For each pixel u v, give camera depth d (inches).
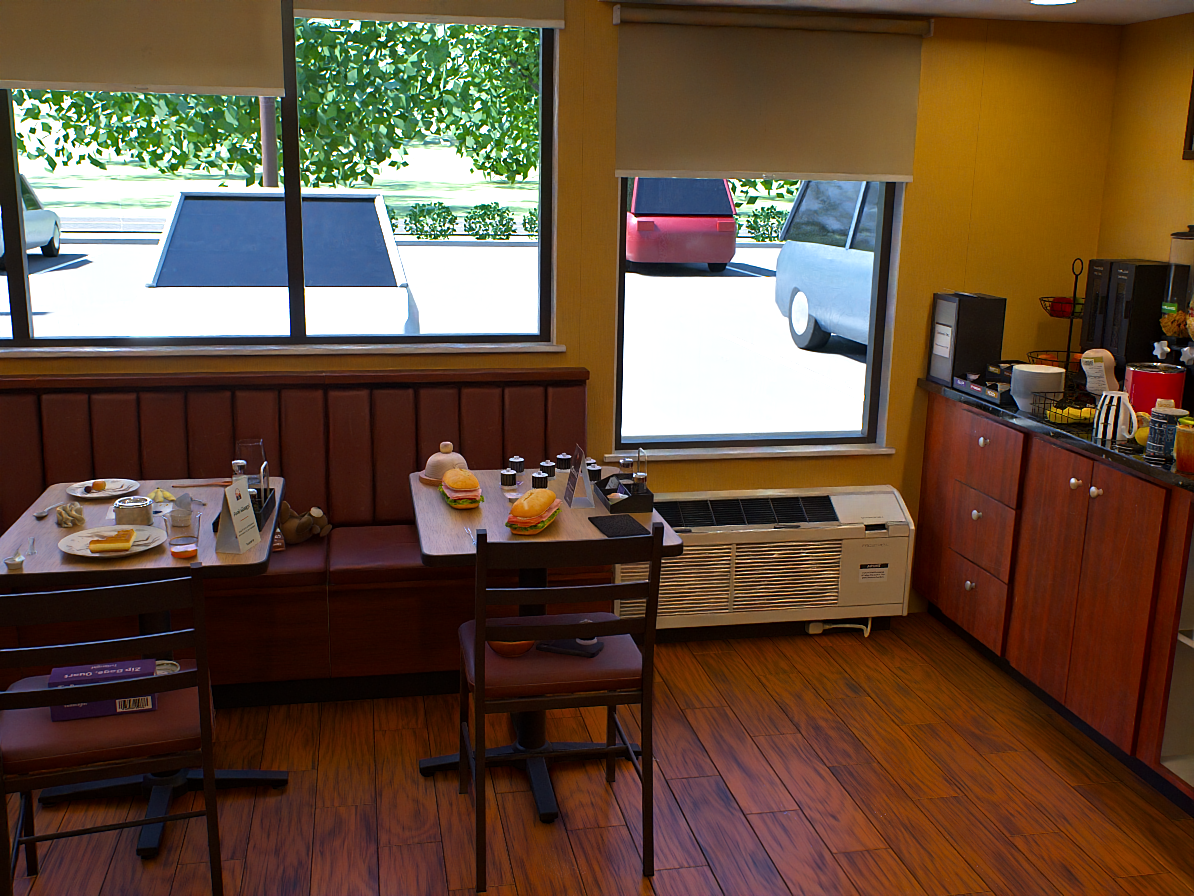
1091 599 128.64
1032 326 166.76
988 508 149.38
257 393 145.64
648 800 106.63
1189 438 112.53
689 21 146.30
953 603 158.96
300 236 147.52
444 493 120.13
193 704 97.22
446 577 137.09
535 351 153.12
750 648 159.51
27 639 130.86
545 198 152.16
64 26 134.50
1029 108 159.26
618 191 151.37
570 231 151.38
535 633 101.27
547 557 98.36
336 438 148.16
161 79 137.67
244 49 138.61
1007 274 164.22
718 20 146.79
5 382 139.37
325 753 128.81
